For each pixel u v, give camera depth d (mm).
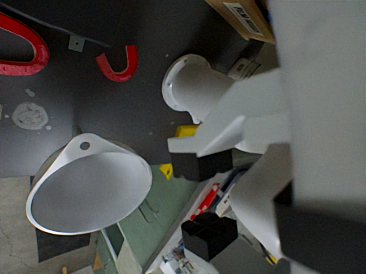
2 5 88
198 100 275
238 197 177
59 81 207
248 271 50
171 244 897
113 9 121
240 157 729
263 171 177
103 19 121
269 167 176
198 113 288
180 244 1010
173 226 791
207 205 756
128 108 308
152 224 951
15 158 222
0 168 216
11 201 1038
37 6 95
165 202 861
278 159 176
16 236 1224
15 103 187
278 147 188
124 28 220
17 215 1125
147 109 336
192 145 52
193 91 281
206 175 53
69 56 198
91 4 110
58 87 211
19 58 167
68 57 198
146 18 229
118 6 122
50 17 101
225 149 58
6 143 204
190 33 289
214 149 51
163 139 416
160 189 889
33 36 157
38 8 96
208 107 261
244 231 1162
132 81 281
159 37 261
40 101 205
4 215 1063
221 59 375
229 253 56
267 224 150
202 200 734
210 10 280
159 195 896
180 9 249
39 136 229
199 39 308
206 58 347
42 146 240
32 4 94
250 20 256
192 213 762
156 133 390
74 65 208
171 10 242
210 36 318
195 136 50
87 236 1841
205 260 54
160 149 430
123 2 122
